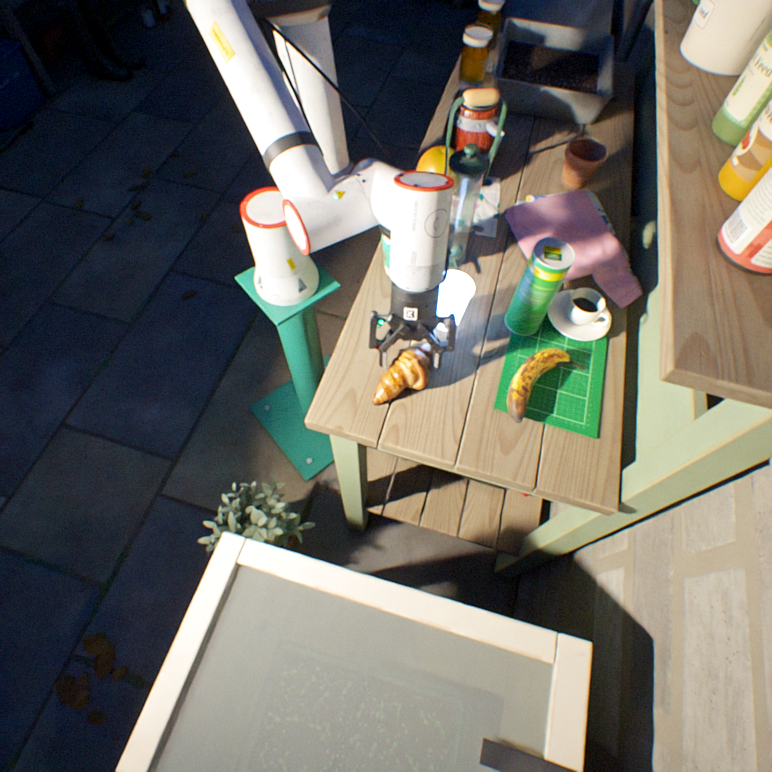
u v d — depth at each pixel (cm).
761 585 49.9
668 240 48.0
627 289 90.5
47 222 217.7
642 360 84.1
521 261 95.1
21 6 289.7
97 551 146.1
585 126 119.6
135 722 124.7
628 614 75.6
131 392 174.4
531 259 72.4
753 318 43.0
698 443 55.0
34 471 158.3
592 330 85.4
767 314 43.3
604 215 100.3
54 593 139.9
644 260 96.3
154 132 254.2
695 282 45.0
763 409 45.5
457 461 73.5
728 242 45.8
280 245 91.3
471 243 97.3
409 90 280.9
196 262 207.4
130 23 315.5
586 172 101.5
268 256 93.7
